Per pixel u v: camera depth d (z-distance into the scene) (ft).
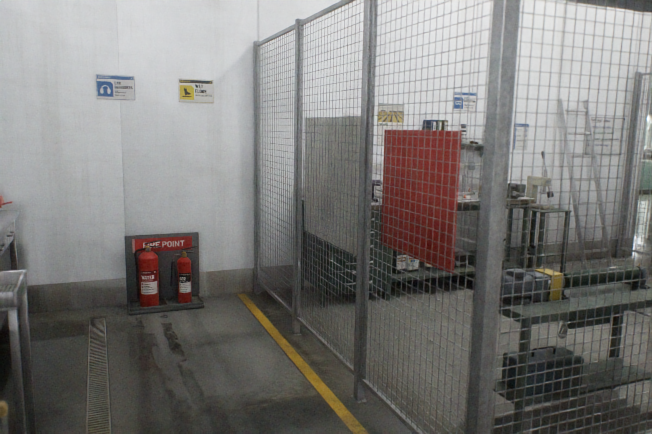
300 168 12.983
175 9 15.094
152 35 14.973
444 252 7.793
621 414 10.126
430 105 18.614
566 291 9.826
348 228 10.638
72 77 14.392
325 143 11.483
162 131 15.452
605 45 21.152
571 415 10.055
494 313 6.940
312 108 17.033
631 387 11.217
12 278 8.016
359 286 10.091
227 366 11.837
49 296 14.979
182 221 16.045
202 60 15.570
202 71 15.616
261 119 15.853
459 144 7.378
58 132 14.463
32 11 13.827
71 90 14.429
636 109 21.944
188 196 16.001
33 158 14.334
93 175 14.945
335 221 11.346
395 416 9.901
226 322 14.503
